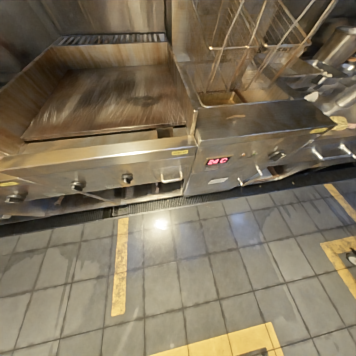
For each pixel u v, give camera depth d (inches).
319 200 43.22
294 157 19.93
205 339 26.71
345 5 23.25
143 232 37.40
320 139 15.41
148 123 13.70
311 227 38.63
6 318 27.99
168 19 18.59
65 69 20.19
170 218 39.58
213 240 36.49
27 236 36.53
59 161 10.91
